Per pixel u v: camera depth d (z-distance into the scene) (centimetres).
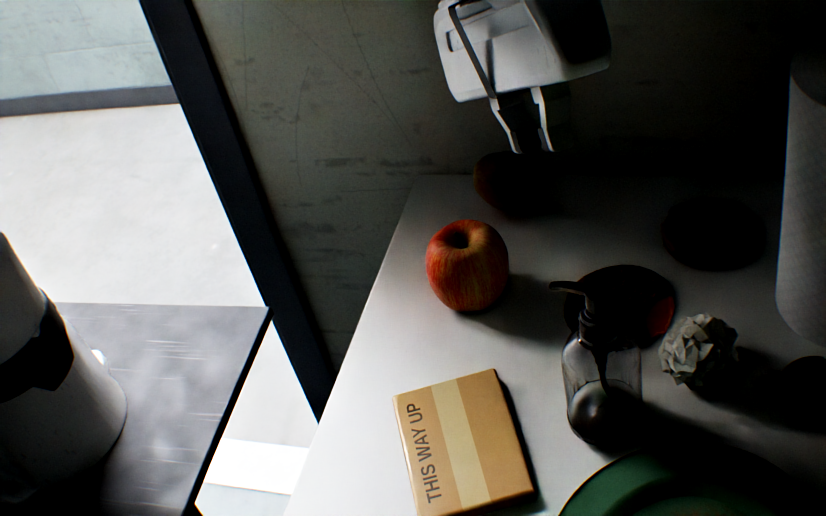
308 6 90.9
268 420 176.4
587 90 89.3
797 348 72.3
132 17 260.8
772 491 61.5
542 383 75.8
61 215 247.2
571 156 95.4
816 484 62.7
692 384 70.1
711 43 82.0
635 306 79.2
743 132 87.6
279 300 122.5
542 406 74.0
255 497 163.1
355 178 105.5
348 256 114.9
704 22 80.7
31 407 74.3
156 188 246.2
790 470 64.1
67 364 76.3
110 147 269.1
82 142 275.7
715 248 82.3
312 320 125.1
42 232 243.1
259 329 88.5
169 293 211.5
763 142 87.7
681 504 63.8
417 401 75.4
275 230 114.1
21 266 72.9
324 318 124.6
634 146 92.4
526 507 67.2
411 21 89.1
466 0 62.1
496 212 93.3
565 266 85.4
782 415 67.9
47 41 275.4
